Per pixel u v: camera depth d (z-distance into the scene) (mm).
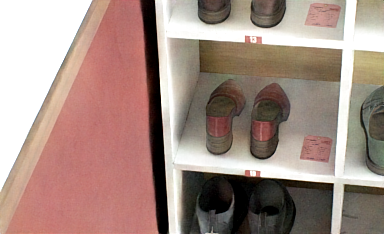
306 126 2384
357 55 2463
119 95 1947
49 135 1525
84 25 1634
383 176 2237
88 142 1749
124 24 1941
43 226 1532
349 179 2239
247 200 2676
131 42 2011
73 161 1666
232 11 2135
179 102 2314
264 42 2067
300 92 2488
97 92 1782
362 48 2036
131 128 2072
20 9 1355
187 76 2392
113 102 1904
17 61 1360
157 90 2305
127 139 2044
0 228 1309
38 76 1453
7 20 1310
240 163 2288
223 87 2439
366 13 2111
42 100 1480
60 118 1574
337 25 2080
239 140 2352
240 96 2424
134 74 2060
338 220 2317
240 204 2626
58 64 1544
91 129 1762
